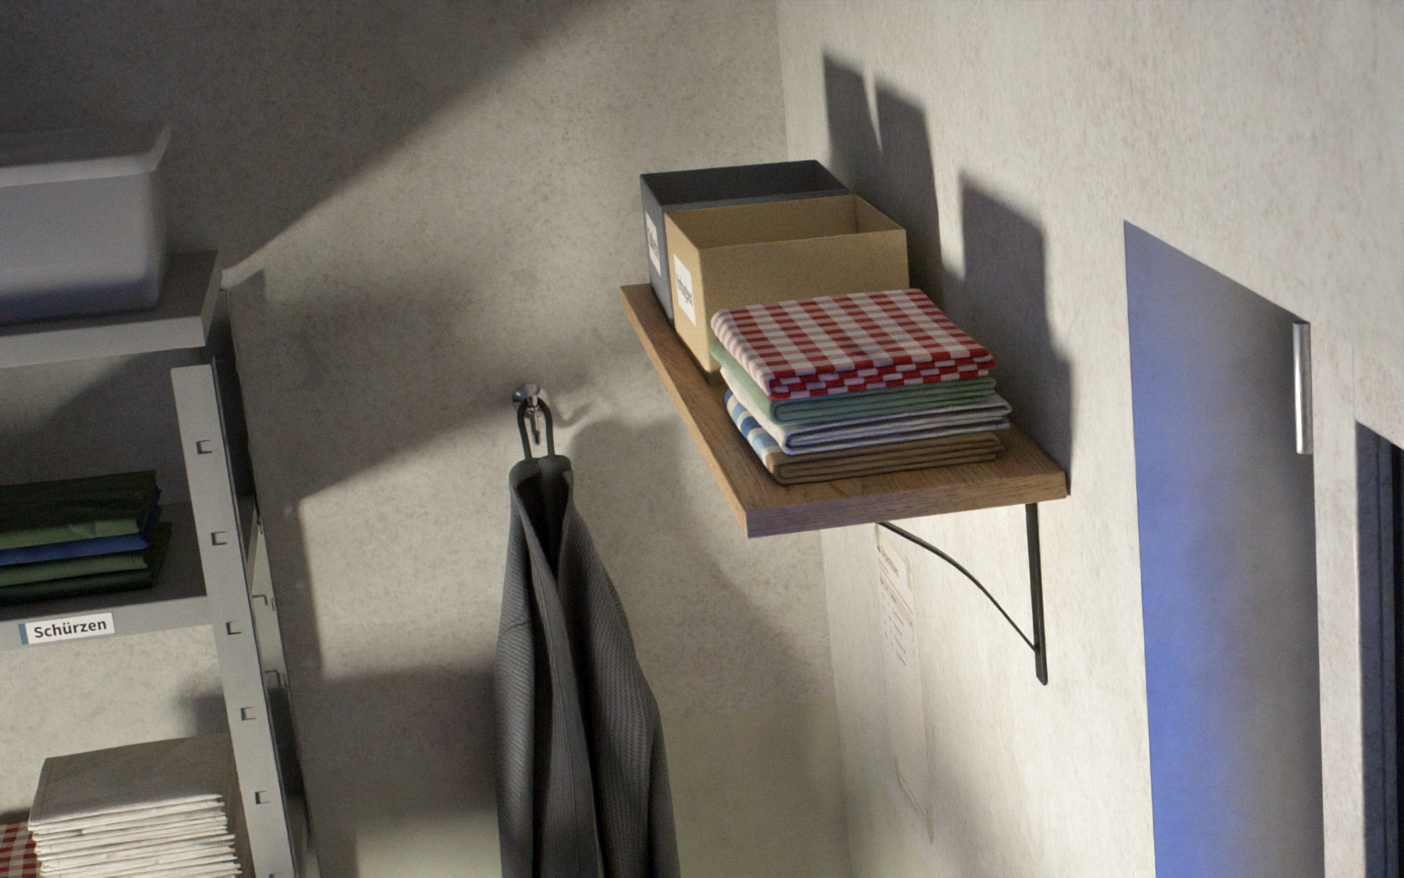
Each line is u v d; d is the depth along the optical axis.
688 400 2.138
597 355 3.002
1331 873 1.787
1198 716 1.784
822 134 2.754
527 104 2.893
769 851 3.256
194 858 2.661
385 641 3.012
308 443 2.916
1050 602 2.007
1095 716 1.916
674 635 3.132
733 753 3.201
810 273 2.190
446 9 2.833
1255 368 1.724
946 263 2.216
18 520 2.535
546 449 3.013
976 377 1.912
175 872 2.651
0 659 2.864
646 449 3.054
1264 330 1.718
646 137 2.949
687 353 2.309
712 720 3.180
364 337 2.904
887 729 2.863
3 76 2.693
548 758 2.997
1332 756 1.751
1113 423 1.753
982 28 1.972
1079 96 1.726
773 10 2.957
